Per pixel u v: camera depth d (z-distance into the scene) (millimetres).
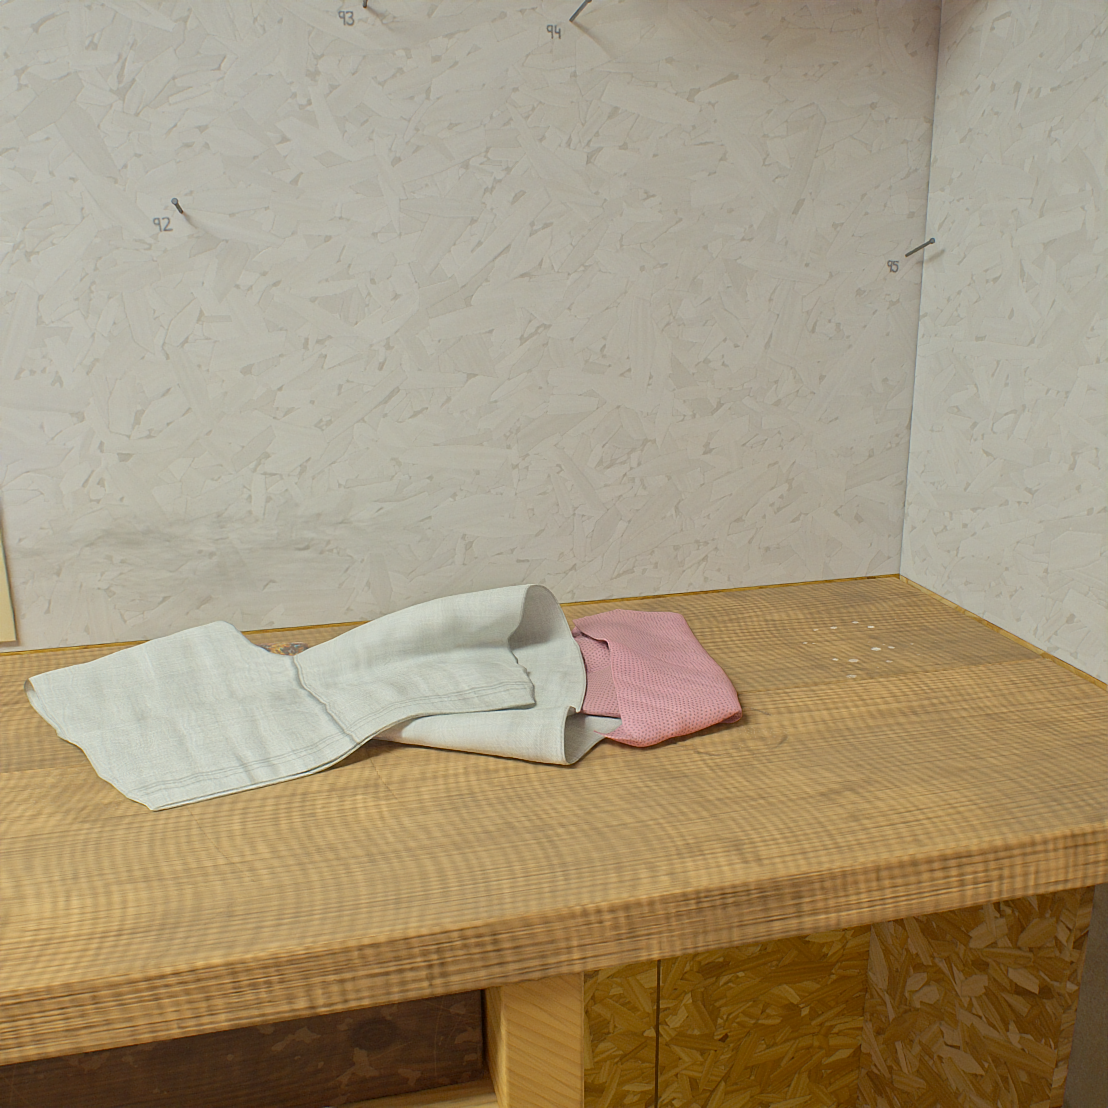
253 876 491
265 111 713
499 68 740
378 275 757
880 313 852
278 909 466
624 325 807
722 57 773
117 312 724
